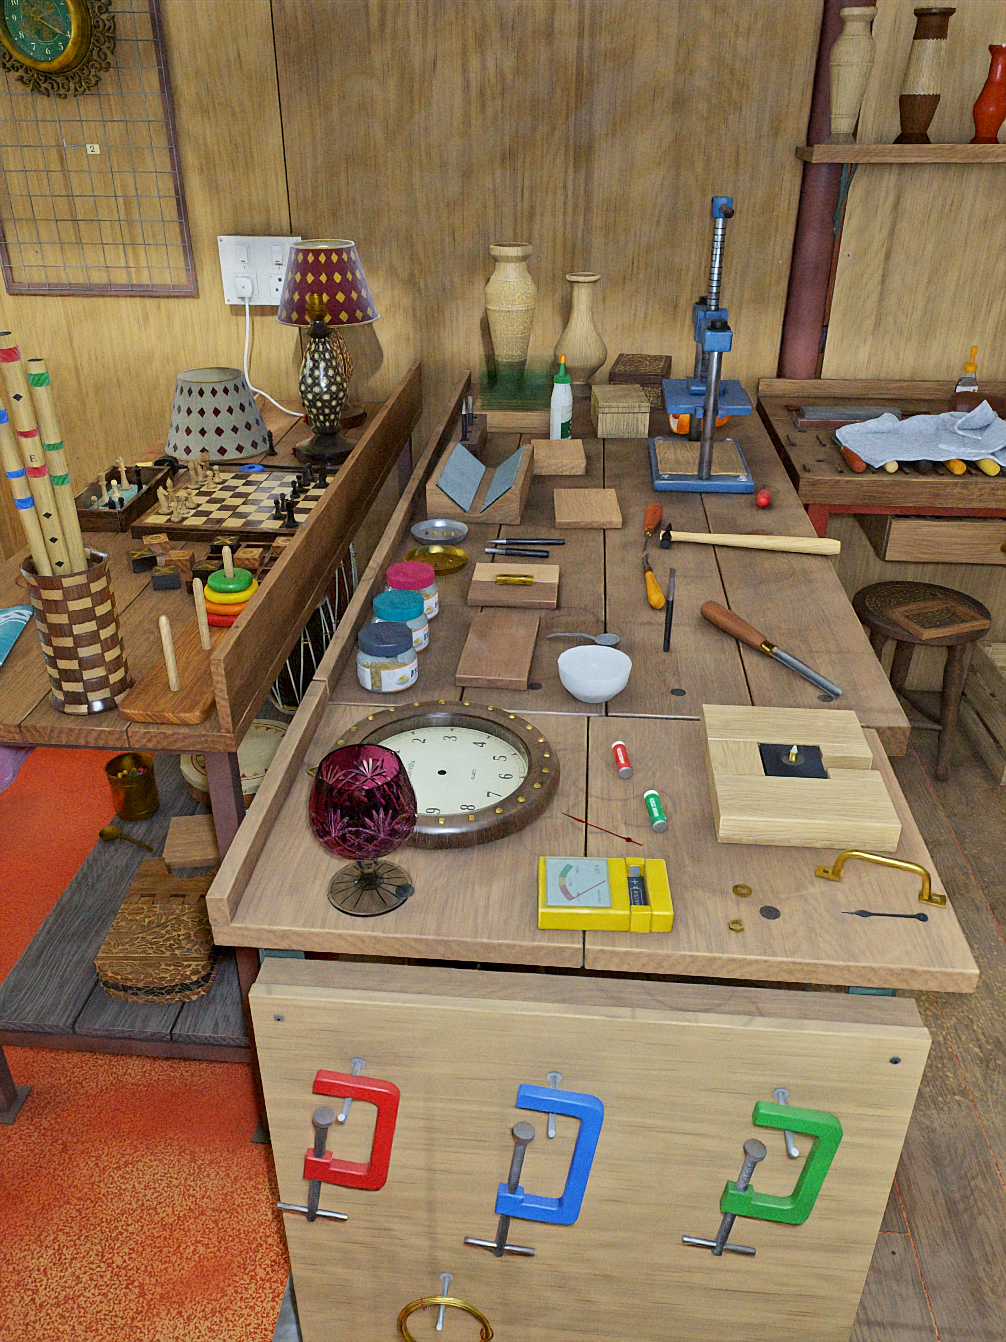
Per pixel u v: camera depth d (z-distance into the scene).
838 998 0.882
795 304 2.352
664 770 1.065
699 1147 0.923
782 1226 0.964
